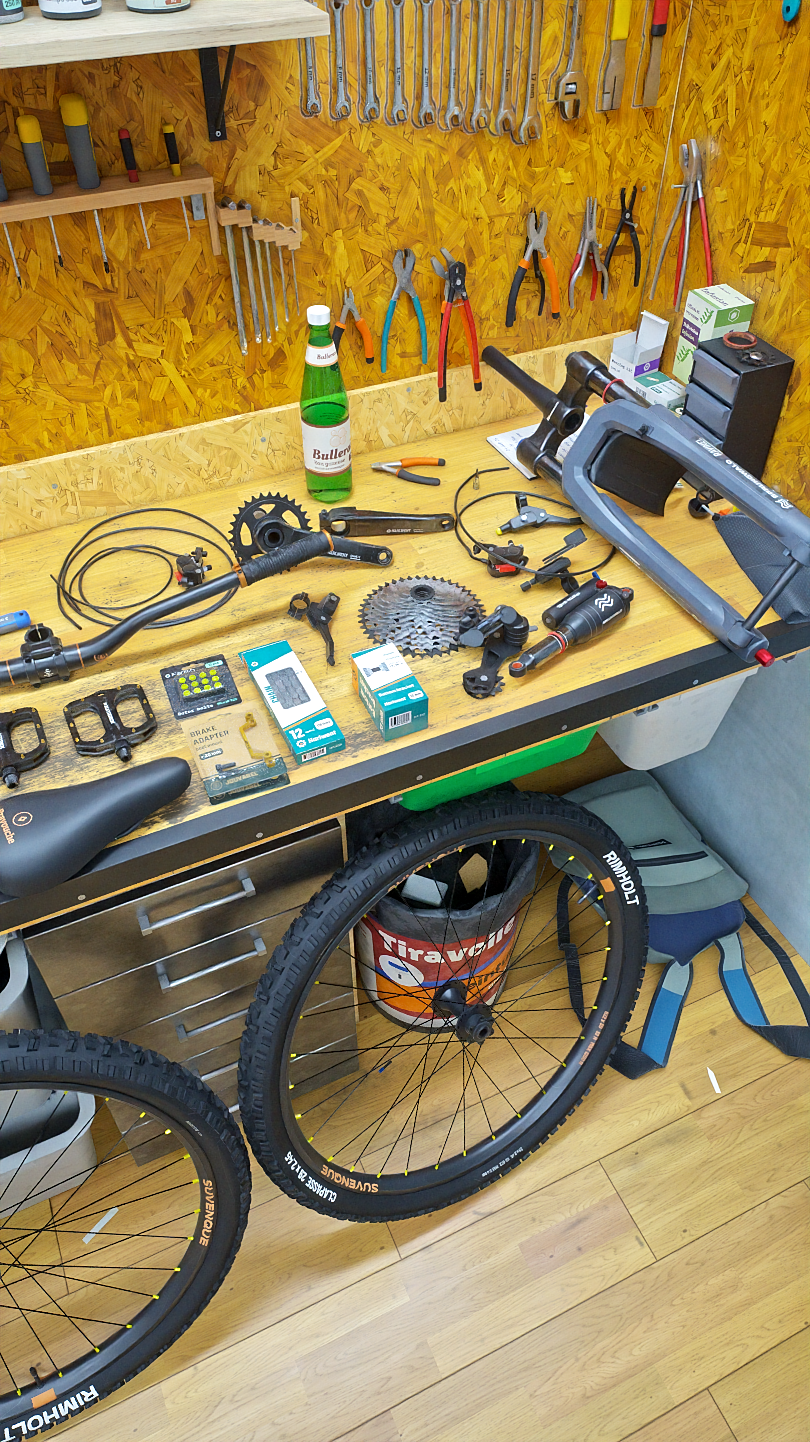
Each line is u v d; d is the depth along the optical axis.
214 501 1.661
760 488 1.358
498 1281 1.602
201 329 1.515
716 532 1.603
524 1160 1.706
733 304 1.565
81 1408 1.460
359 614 1.457
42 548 1.568
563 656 1.395
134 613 1.329
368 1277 1.606
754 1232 1.654
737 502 1.378
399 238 1.554
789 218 1.462
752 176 1.502
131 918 1.250
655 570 1.461
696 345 1.622
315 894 1.353
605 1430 1.464
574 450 1.542
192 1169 1.723
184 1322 1.467
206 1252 1.437
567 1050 1.876
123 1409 1.481
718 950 2.027
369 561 1.519
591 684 1.353
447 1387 1.501
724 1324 1.560
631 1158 1.738
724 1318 1.566
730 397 1.540
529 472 1.713
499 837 1.443
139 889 1.241
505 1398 1.492
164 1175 1.715
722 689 1.533
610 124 1.579
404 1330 1.553
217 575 1.521
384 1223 1.662
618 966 1.691
